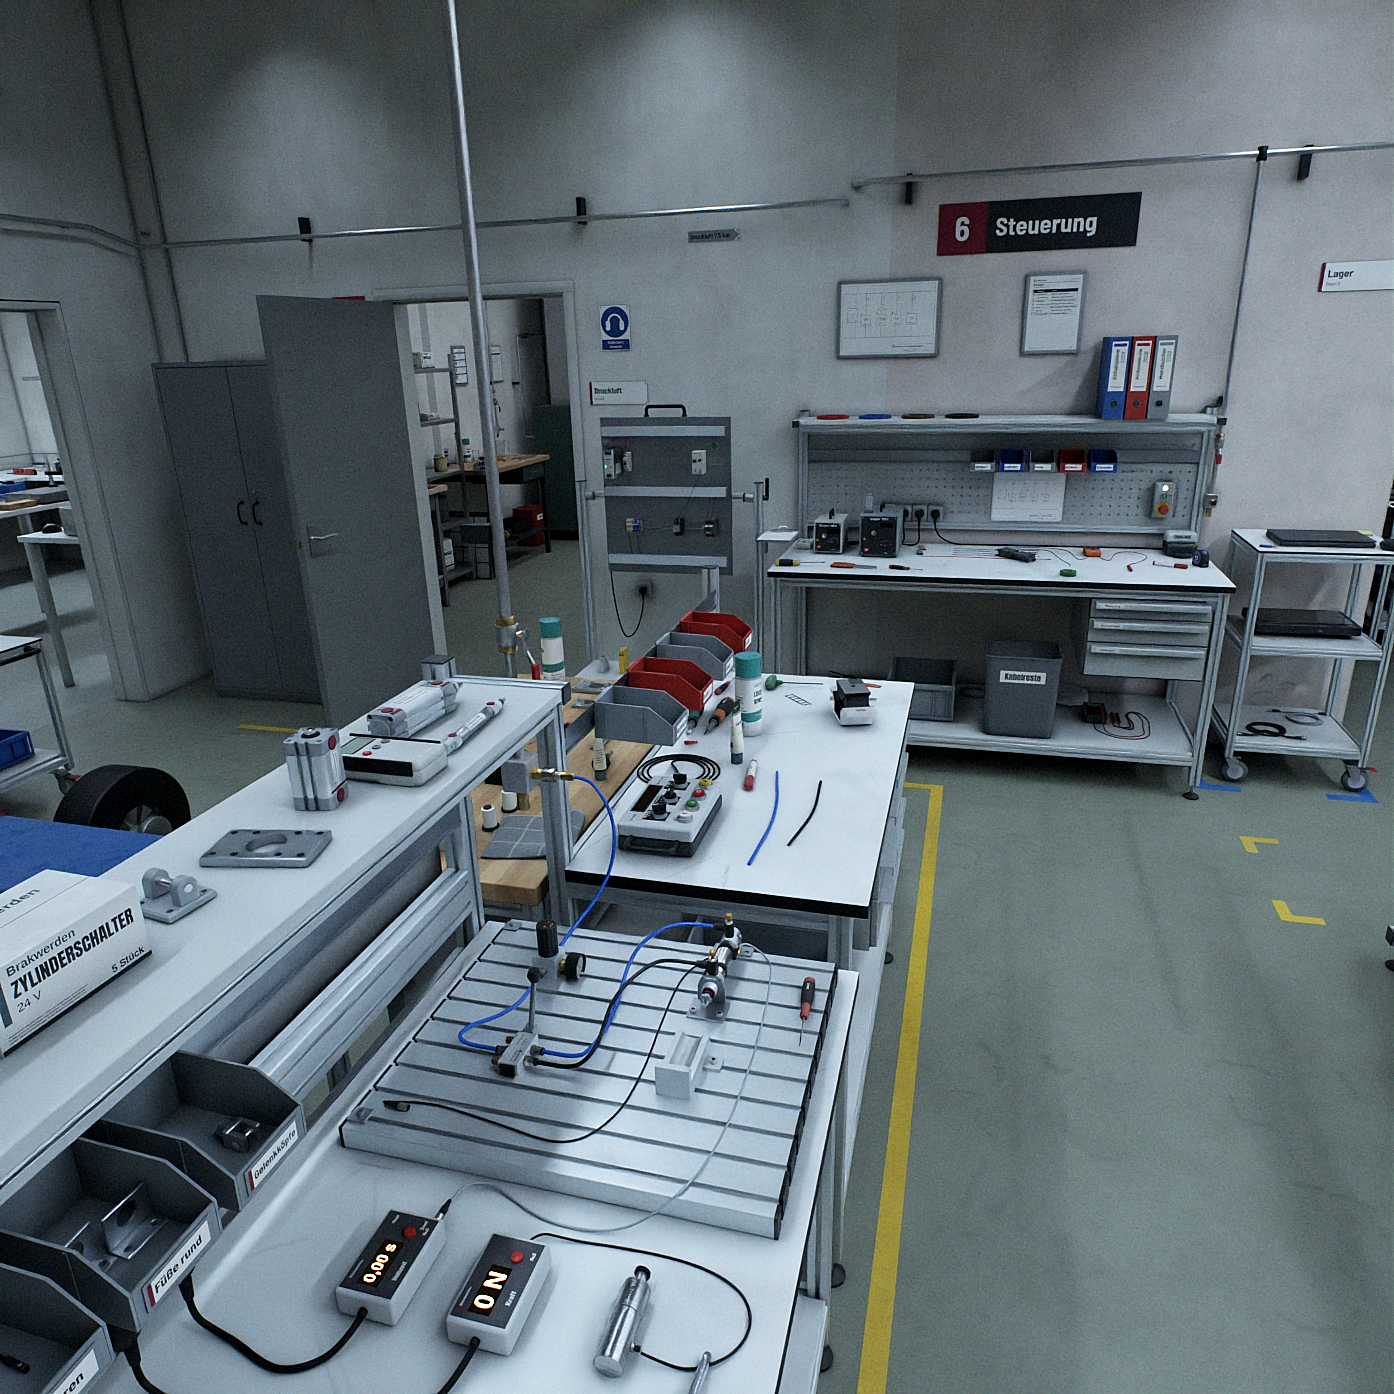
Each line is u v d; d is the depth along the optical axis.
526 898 1.869
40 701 5.592
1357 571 4.153
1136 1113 2.416
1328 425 4.083
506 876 1.902
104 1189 0.937
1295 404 4.090
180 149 5.035
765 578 4.956
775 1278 1.069
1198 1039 2.663
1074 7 3.848
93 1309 0.827
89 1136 0.961
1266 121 3.804
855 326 4.437
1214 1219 2.122
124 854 1.288
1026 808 3.994
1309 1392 1.772
